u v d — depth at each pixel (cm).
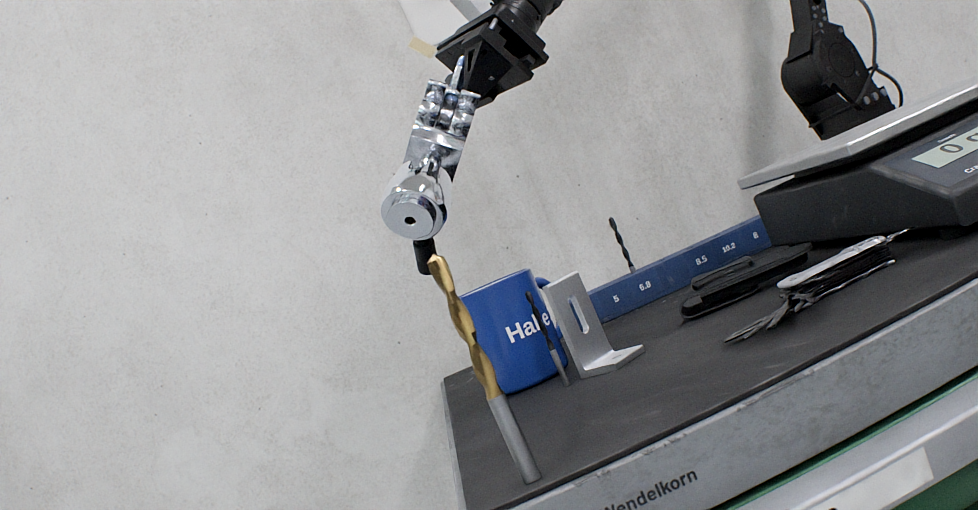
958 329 43.6
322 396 108.0
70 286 106.7
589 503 42.3
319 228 108.6
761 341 52.7
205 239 107.8
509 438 44.3
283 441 107.5
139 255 107.3
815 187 71.4
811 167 69.0
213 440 107.0
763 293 68.7
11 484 105.3
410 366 108.7
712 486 42.6
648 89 111.4
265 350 107.8
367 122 109.4
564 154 110.5
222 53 108.7
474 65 76.3
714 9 112.3
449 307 44.4
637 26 111.6
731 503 43.2
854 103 94.6
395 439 108.3
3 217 106.5
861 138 62.1
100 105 107.7
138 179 107.6
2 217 106.5
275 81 109.0
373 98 109.5
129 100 107.9
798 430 43.0
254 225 108.2
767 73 112.4
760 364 47.4
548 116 110.6
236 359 107.5
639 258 110.6
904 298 46.4
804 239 77.8
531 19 81.3
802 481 42.1
